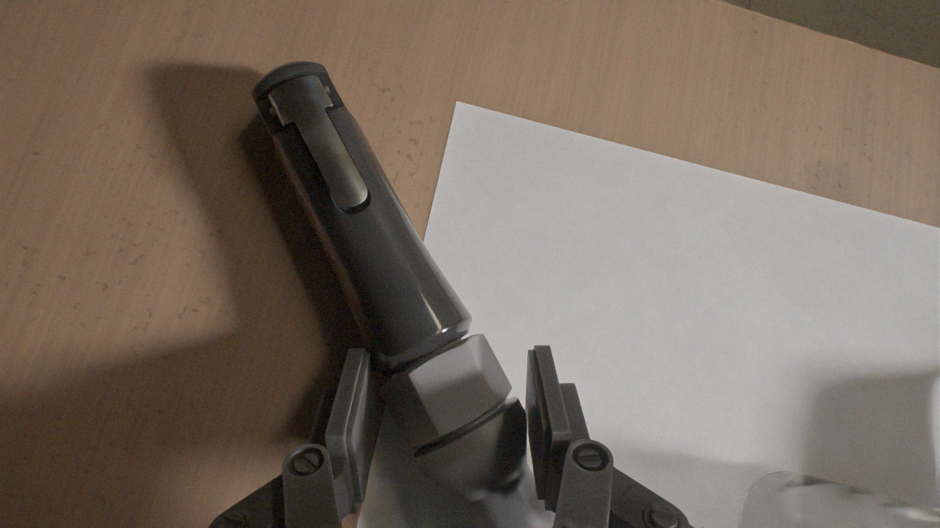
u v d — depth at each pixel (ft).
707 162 0.786
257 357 0.658
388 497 0.647
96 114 0.688
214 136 0.702
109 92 0.695
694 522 0.688
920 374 0.766
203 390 0.644
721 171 0.785
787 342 0.749
